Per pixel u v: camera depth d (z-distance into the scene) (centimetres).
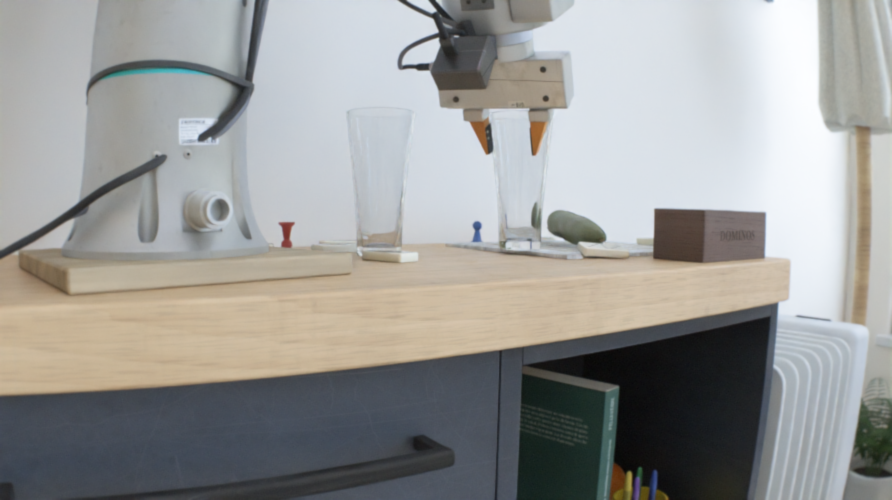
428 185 85.3
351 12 77.6
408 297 38.6
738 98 124.6
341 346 36.4
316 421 38.1
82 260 36.0
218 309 32.4
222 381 32.9
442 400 43.0
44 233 36.8
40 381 27.1
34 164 58.3
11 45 55.3
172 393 33.2
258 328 33.7
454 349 40.6
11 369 26.2
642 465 82.3
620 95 104.2
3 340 26.0
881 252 153.9
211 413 34.5
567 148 98.2
